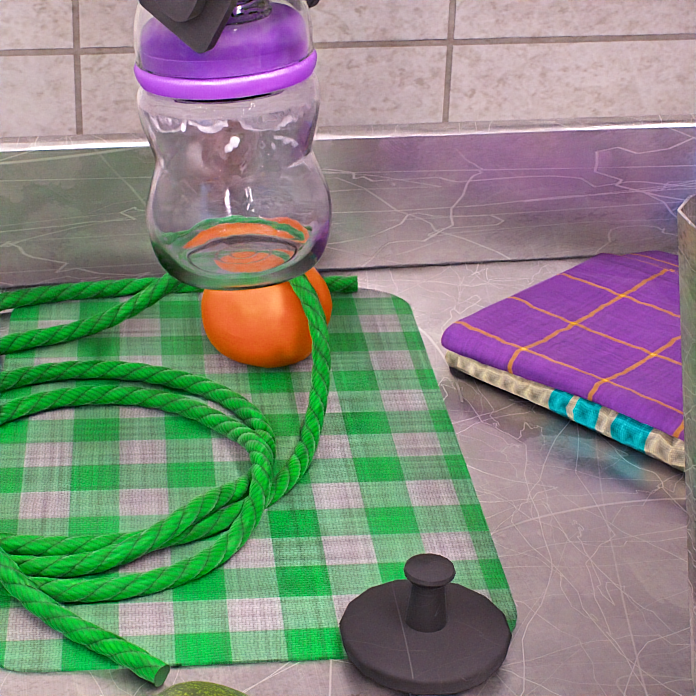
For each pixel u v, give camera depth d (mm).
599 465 752
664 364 799
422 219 923
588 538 698
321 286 808
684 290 540
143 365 797
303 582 659
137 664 599
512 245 942
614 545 694
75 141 863
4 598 642
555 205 937
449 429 772
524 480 738
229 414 776
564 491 731
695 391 547
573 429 780
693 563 578
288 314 791
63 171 866
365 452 751
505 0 904
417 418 780
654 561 685
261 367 819
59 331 828
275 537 687
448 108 924
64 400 770
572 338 819
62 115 879
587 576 674
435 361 836
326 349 770
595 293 868
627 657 627
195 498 677
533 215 937
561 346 809
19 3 848
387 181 908
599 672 618
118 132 890
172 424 766
